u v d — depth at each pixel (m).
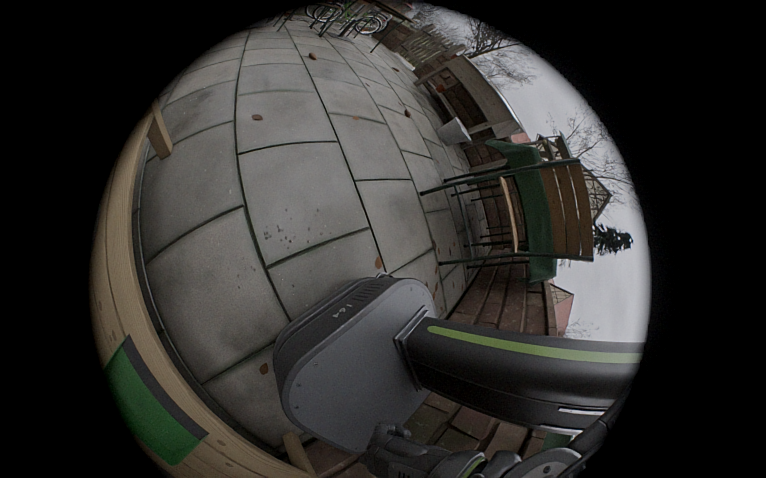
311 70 0.305
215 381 0.271
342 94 0.450
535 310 0.613
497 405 0.182
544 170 0.269
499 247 1.770
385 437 0.109
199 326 0.262
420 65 0.816
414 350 0.311
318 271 0.481
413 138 0.774
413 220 0.741
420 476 0.062
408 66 0.943
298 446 0.339
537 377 0.114
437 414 0.443
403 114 0.728
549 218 0.474
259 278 0.376
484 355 0.199
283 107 0.316
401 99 0.729
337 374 0.255
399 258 0.686
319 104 0.399
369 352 0.295
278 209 0.393
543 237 0.554
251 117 0.258
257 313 0.373
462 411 0.400
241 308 0.345
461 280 1.107
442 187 0.682
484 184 1.535
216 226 0.286
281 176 0.383
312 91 0.362
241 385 0.323
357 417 0.282
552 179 0.255
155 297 0.160
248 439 0.290
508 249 1.598
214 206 0.272
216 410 0.247
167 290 0.193
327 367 0.244
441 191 0.935
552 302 0.531
